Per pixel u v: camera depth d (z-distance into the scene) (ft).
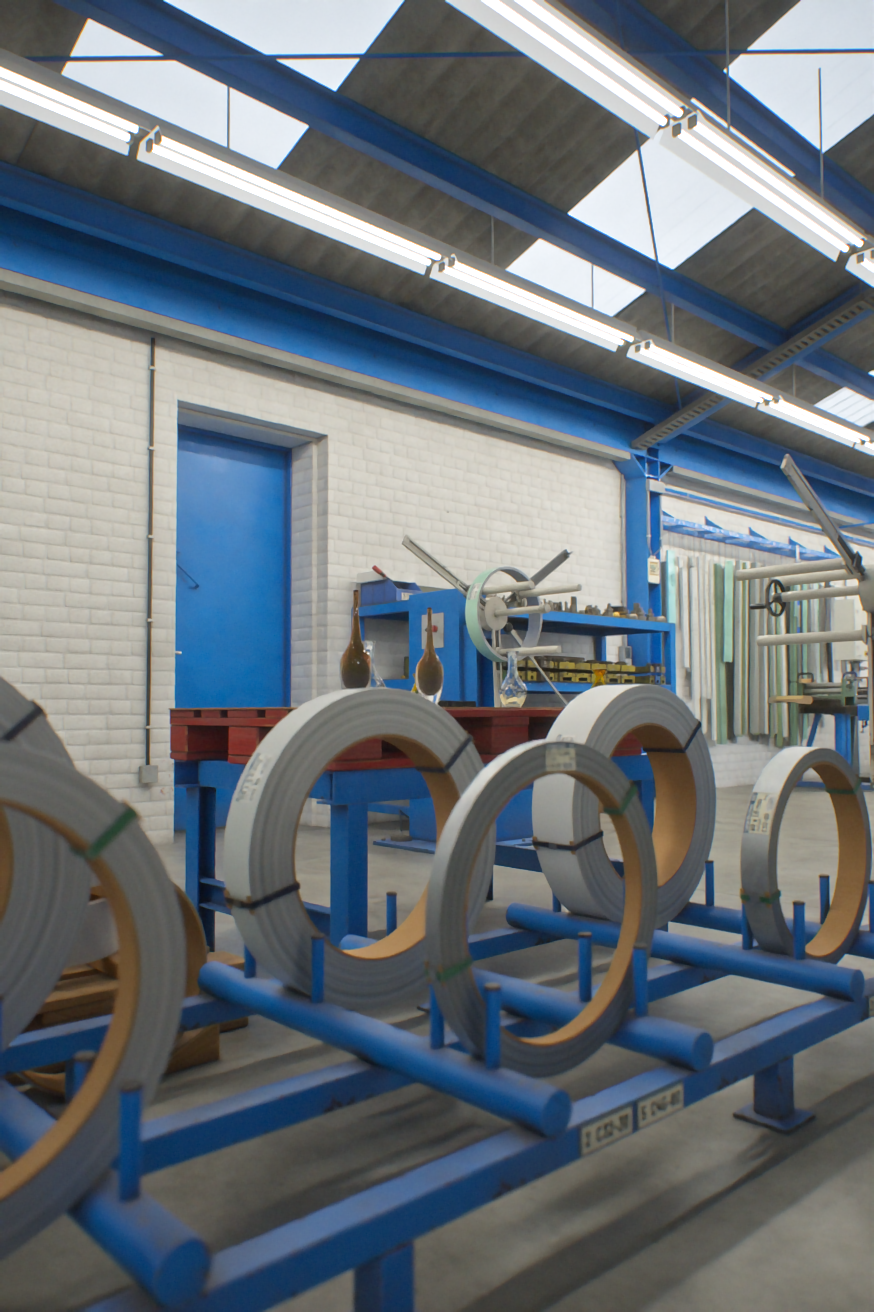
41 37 12.559
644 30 13.924
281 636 20.171
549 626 22.794
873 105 17.211
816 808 22.786
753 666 29.070
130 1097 3.201
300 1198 4.573
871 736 10.454
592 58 11.388
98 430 16.288
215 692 19.094
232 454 19.530
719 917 7.856
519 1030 5.624
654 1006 7.534
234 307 17.330
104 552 16.289
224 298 17.214
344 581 19.652
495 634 16.093
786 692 30.962
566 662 20.657
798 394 26.368
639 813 5.284
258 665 19.774
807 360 23.657
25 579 15.399
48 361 15.767
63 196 14.590
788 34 15.355
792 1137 5.214
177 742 9.180
